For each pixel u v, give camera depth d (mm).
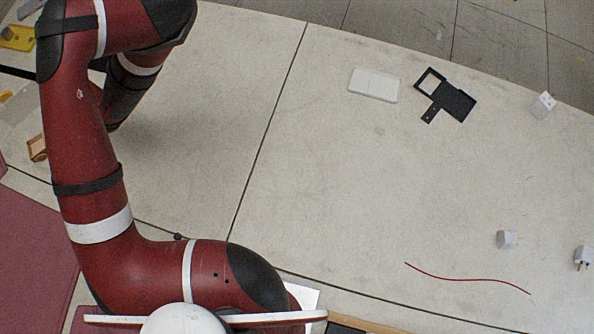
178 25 538
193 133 1057
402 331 865
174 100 1090
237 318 364
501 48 2061
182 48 1148
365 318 904
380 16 2116
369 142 1046
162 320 315
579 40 2108
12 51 1174
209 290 544
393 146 1043
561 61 2047
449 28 2097
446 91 1092
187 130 1060
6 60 1162
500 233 938
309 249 958
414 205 991
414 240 963
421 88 1099
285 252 956
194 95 1094
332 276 937
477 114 1074
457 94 1090
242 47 1145
